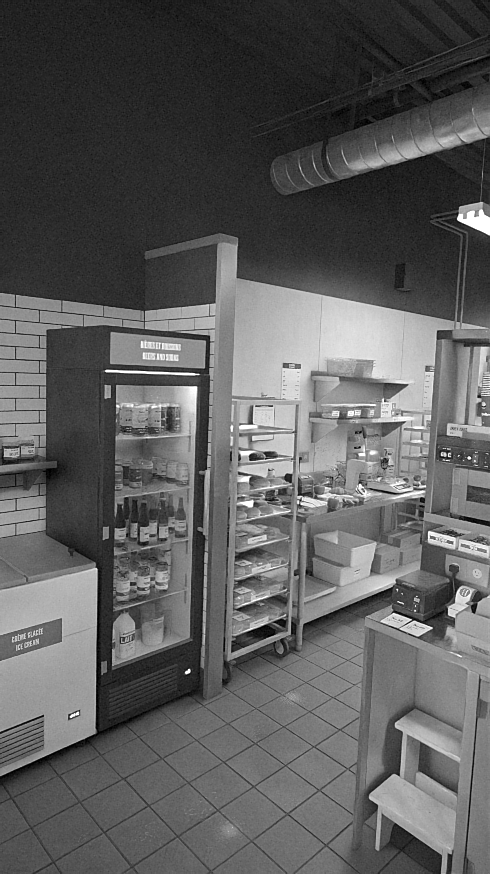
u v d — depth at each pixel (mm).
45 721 2434
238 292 3817
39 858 2010
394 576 4423
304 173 3692
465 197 5822
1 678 2282
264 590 3337
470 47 3382
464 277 5899
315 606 3782
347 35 3548
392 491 4292
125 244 3198
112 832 2136
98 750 2592
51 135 2853
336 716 2924
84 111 2959
